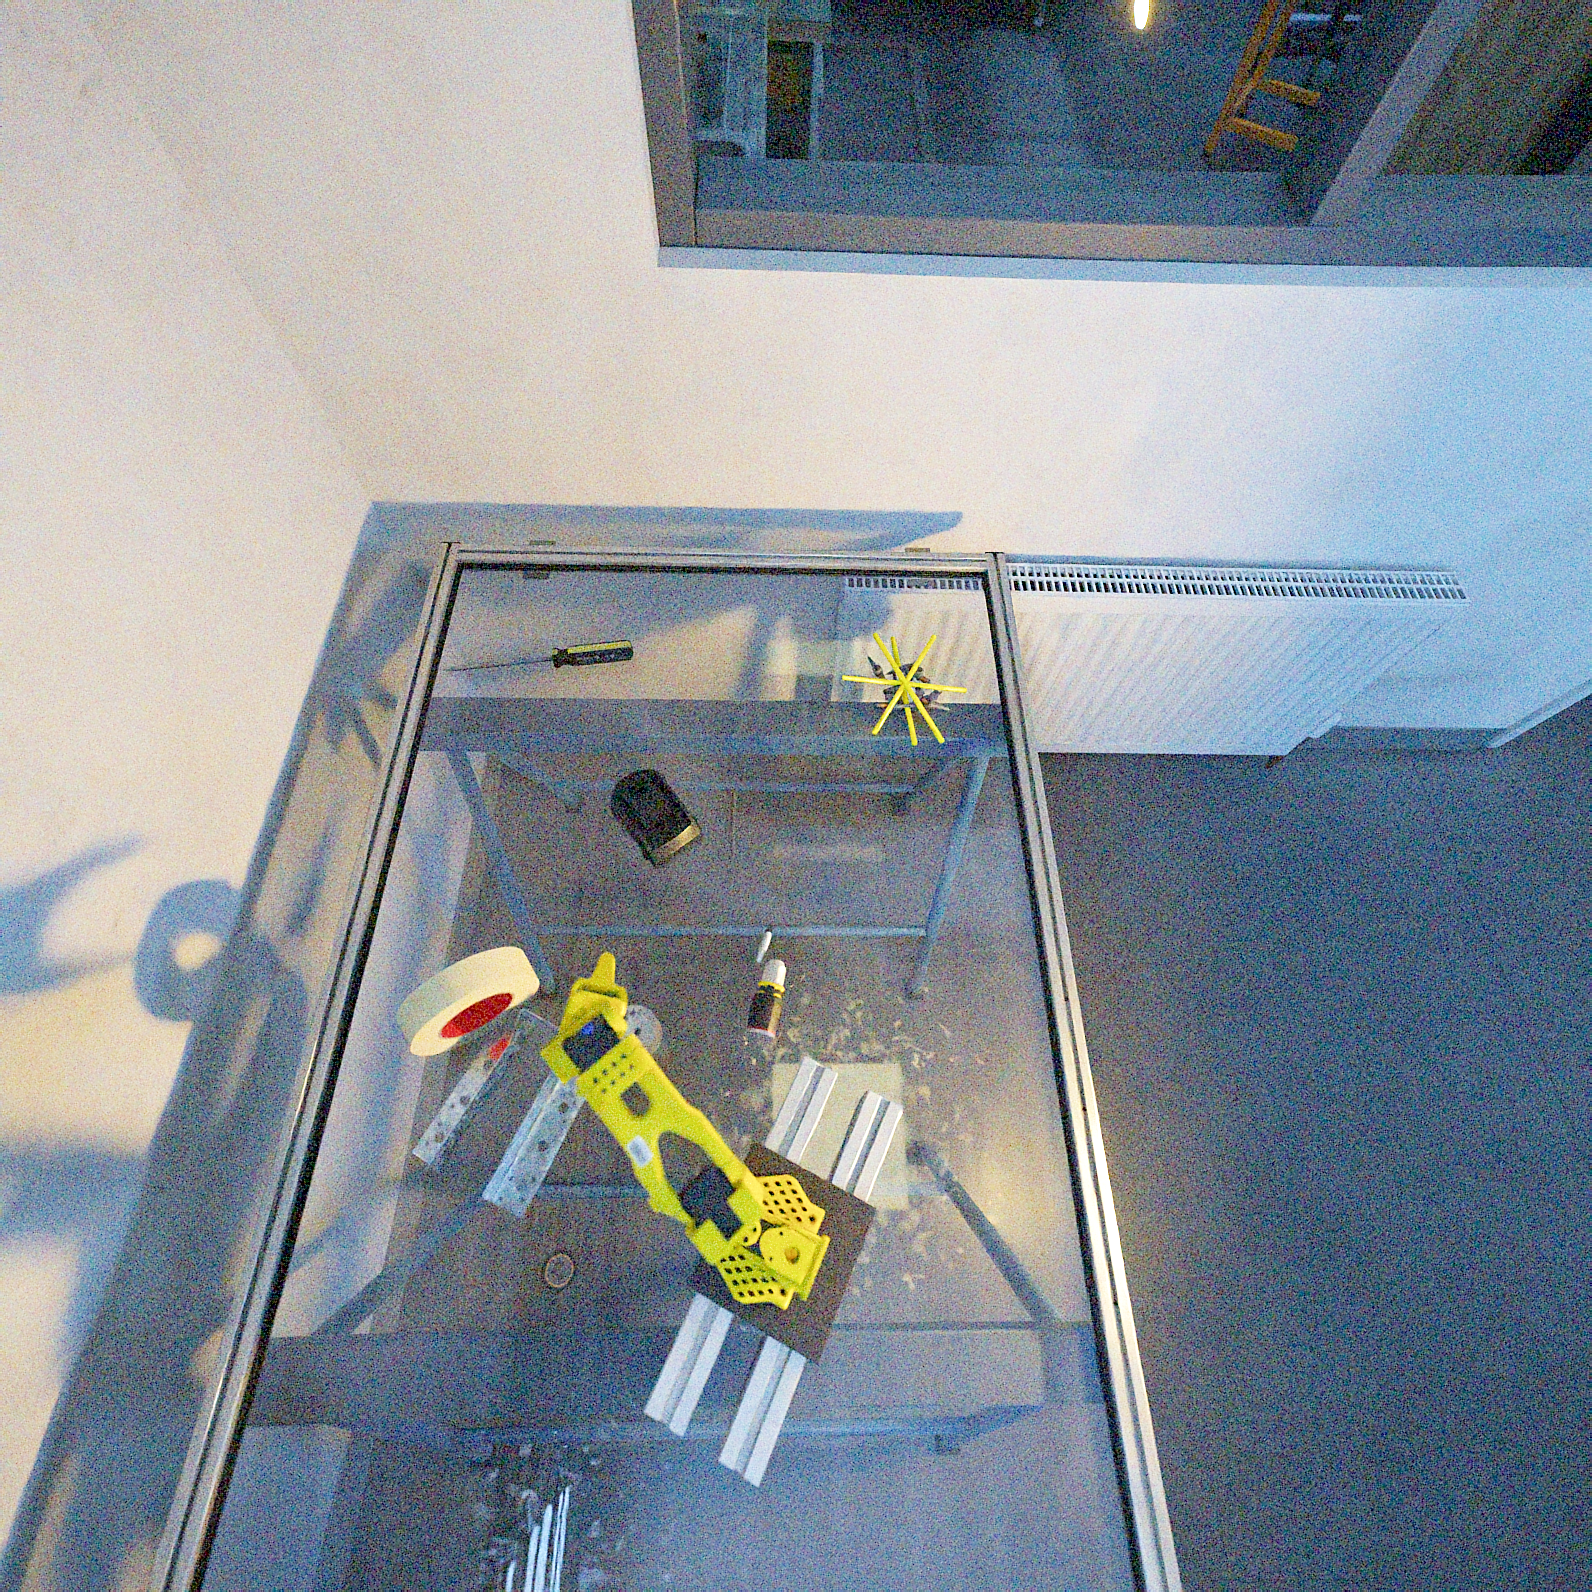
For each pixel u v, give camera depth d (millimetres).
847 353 1059
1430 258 999
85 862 759
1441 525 1345
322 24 762
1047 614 1391
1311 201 958
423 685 1092
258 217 909
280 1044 1061
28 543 700
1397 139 887
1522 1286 1494
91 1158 775
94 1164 779
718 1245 558
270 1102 1043
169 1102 870
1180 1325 1442
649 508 1300
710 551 1220
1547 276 1005
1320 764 1997
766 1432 711
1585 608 1545
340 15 756
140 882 824
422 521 1321
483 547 1209
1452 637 1622
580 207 898
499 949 831
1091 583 1365
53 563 723
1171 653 1495
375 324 1019
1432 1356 1439
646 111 853
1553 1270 1509
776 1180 781
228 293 948
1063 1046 899
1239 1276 1481
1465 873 1874
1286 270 998
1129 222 957
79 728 750
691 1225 614
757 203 948
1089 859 1856
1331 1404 1401
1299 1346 1436
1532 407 1144
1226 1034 1682
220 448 933
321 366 1071
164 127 836
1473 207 991
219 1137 949
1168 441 1188
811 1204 774
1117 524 1338
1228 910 1810
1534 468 1241
